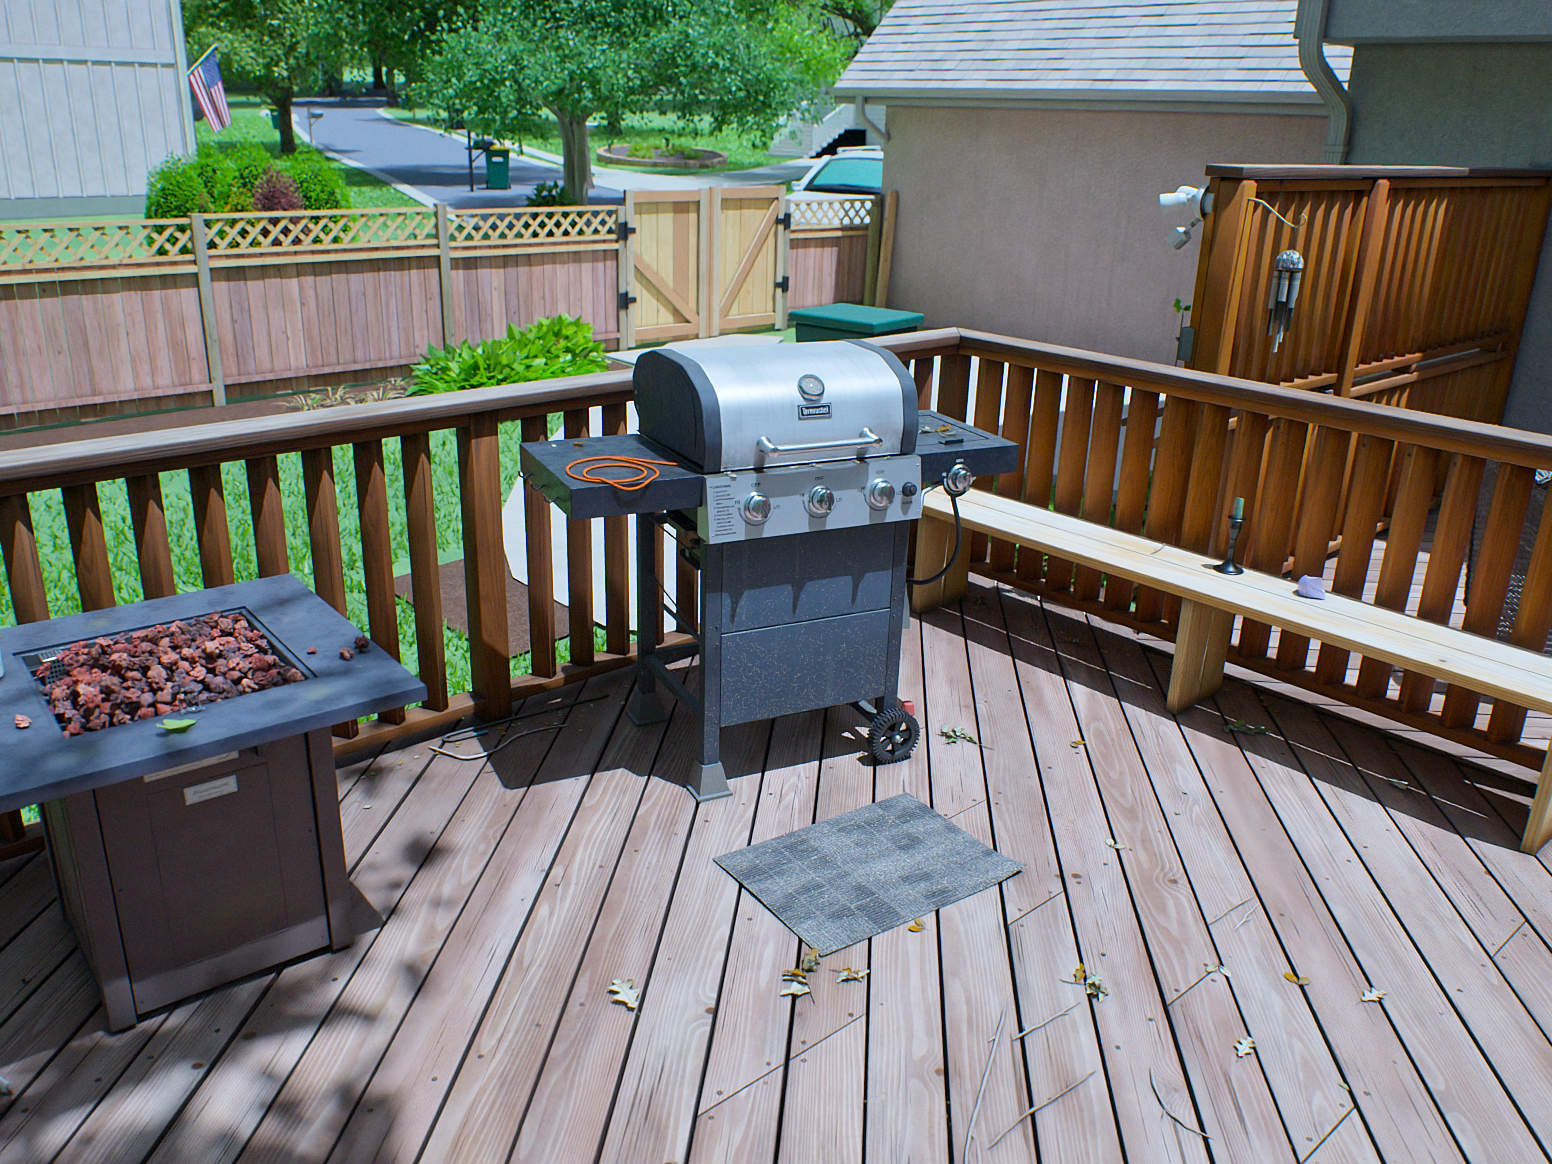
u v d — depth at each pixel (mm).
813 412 3221
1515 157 6169
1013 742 3811
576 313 12221
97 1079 2380
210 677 2532
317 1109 2329
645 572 3706
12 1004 2570
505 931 2859
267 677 2534
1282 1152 2297
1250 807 3480
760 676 3410
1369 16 6138
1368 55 6578
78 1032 2501
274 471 3169
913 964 2790
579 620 3990
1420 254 5307
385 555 3439
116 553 6833
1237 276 4231
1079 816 3414
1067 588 4756
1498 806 3520
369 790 3432
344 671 2581
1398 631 3574
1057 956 2830
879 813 3380
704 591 3253
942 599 4862
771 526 3224
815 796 3529
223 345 10063
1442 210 5319
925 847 3230
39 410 9296
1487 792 3595
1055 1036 2580
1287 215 4437
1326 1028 2623
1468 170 5307
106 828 2365
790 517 3244
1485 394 6306
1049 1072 2480
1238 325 4415
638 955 2793
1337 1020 2647
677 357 3245
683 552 3562
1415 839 3342
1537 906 3060
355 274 10632
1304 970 2805
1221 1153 2291
